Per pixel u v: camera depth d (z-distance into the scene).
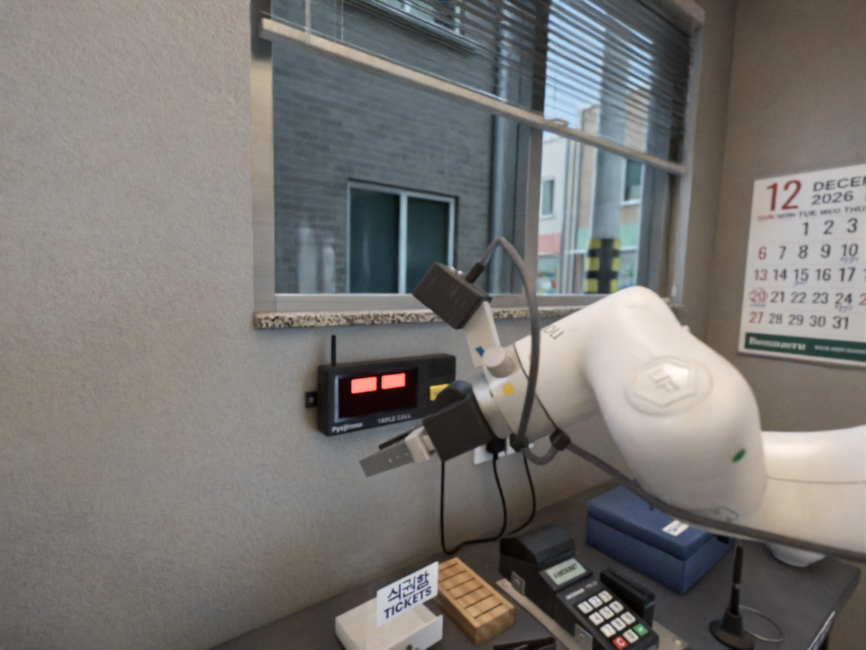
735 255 1.438
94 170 0.513
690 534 0.796
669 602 0.752
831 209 1.240
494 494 0.966
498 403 0.312
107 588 0.560
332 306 0.761
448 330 0.846
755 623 0.709
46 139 0.486
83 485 0.536
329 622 0.692
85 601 0.548
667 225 1.392
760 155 1.373
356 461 0.755
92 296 0.523
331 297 0.758
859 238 1.196
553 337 0.312
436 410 0.335
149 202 0.548
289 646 0.645
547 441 1.057
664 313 0.283
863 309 1.195
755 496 0.256
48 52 0.481
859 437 0.259
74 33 0.492
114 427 0.548
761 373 1.393
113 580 0.563
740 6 1.400
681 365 0.230
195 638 0.629
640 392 0.233
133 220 0.540
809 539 0.252
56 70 0.486
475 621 0.660
